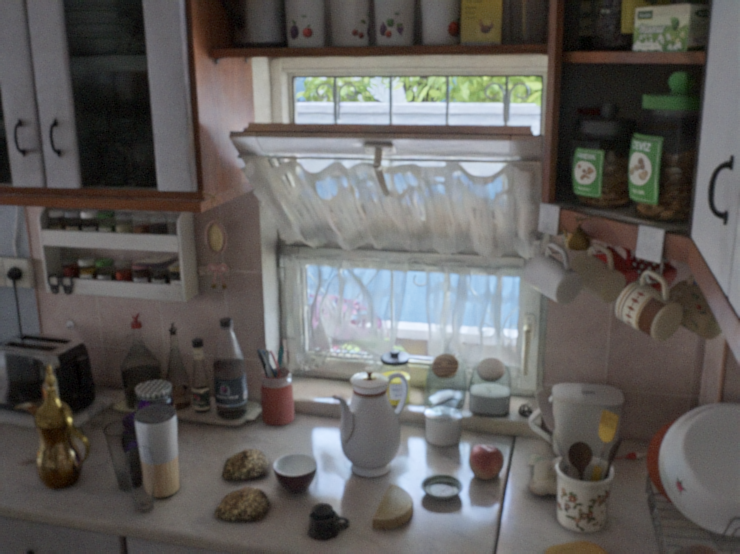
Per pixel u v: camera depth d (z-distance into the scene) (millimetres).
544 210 1527
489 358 2019
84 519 1665
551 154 1499
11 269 2242
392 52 1620
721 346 1665
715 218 1043
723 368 1643
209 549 1600
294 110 2125
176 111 1676
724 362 1639
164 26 1632
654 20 1281
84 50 1785
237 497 1668
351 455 1785
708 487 1500
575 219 1466
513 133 1663
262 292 2111
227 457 1911
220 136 1797
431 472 1831
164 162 1715
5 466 1875
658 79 1722
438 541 1571
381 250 2115
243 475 1798
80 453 1805
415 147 1707
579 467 1552
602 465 1628
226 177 1841
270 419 2061
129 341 2259
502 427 2006
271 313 2174
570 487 1570
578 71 1759
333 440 1990
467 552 1534
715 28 1114
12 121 1783
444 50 1594
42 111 1757
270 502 1716
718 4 1098
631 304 1379
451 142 1670
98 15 1759
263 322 2134
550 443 1958
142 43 1729
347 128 1751
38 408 1752
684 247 1265
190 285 2108
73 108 1744
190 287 2108
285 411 2060
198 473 1839
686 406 1909
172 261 2102
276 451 1938
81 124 1912
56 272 2217
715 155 1068
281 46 1777
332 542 1572
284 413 2060
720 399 1662
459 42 1684
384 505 1647
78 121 1899
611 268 1567
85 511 1686
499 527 1625
